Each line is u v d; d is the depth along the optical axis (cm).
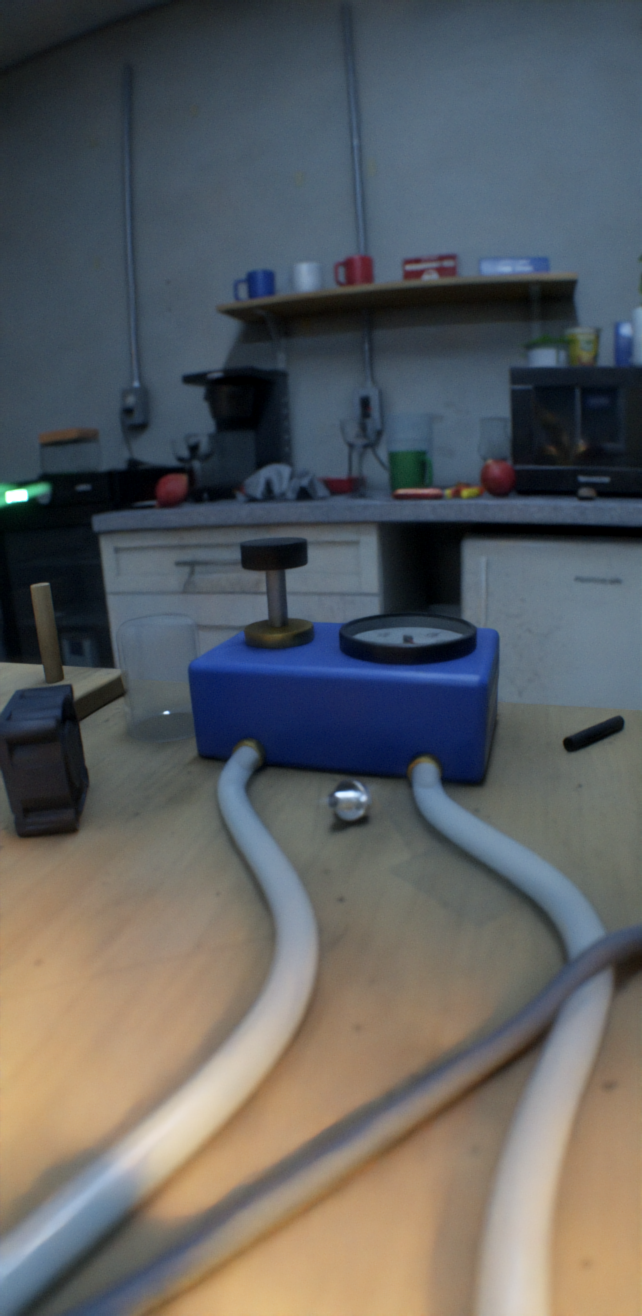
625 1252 7.2
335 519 123.9
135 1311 6.5
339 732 23.2
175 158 162.7
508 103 132.3
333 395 173.9
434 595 183.2
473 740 21.7
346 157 149.9
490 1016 12.5
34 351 197.3
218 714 24.5
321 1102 10.8
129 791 23.2
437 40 130.2
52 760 19.5
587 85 124.0
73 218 178.0
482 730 21.6
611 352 147.8
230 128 155.2
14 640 177.3
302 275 152.5
